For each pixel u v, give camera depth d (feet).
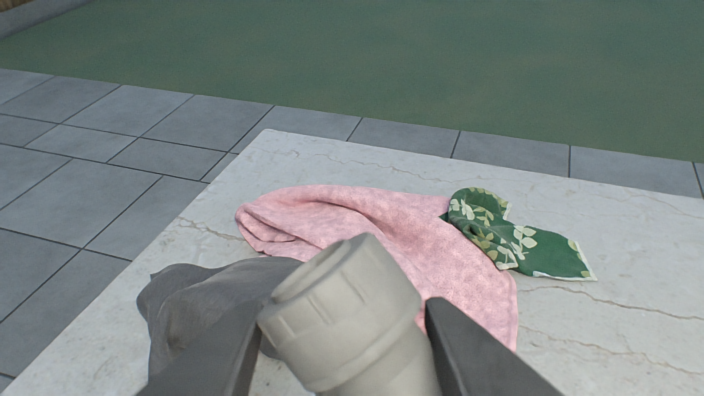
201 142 7.343
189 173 6.720
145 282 1.747
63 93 8.804
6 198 6.399
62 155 7.203
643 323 1.547
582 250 1.806
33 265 5.422
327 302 0.381
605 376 1.409
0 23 10.989
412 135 7.324
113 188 6.500
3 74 9.553
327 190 1.780
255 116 7.919
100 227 5.889
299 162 2.313
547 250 1.797
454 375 0.353
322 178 2.207
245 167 2.294
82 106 8.384
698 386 1.377
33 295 5.077
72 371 1.474
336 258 0.411
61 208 6.200
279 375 1.443
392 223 1.744
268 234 1.833
